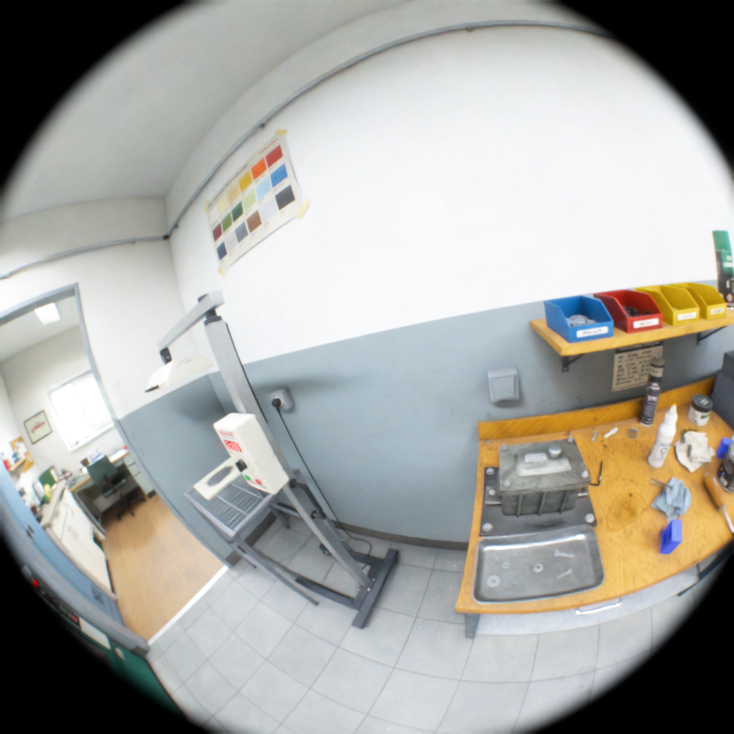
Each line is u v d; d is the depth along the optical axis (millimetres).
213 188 792
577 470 315
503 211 464
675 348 319
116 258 760
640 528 177
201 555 1147
